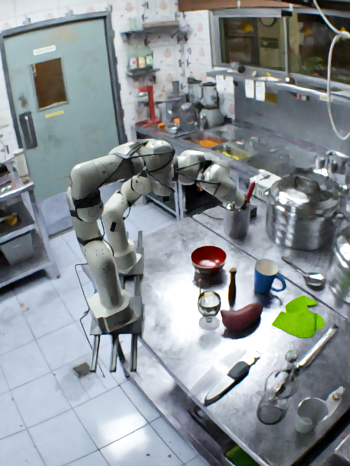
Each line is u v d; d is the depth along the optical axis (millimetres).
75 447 1545
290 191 1424
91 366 1008
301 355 996
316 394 863
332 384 881
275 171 2112
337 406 811
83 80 2844
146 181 1149
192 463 1453
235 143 2561
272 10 1896
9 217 2471
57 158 3046
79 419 1711
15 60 2386
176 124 3153
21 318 2422
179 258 1473
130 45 2800
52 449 1521
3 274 2573
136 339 1096
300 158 2274
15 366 2032
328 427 759
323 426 766
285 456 711
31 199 2367
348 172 1847
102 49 2797
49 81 4404
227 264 1415
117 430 1651
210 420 1455
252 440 772
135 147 930
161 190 1005
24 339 2243
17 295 2646
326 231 1392
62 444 1556
